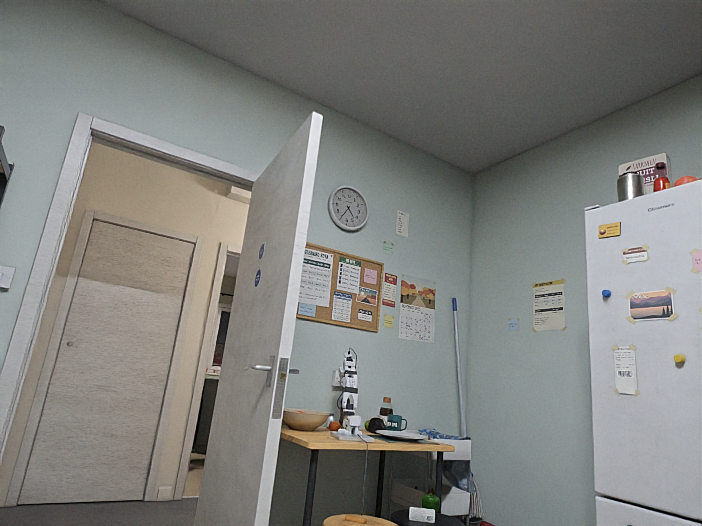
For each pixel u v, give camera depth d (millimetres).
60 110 2010
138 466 3276
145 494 3257
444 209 3229
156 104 2245
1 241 1816
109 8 2201
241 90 2513
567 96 2491
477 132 2918
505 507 2607
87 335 3243
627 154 2459
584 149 2693
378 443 1946
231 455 1722
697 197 1555
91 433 3157
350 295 2661
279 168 2002
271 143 2559
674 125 2282
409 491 2398
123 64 2192
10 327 1784
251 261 2098
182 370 3547
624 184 1908
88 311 3272
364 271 2747
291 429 2128
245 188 2499
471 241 3325
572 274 2577
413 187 3100
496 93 2527
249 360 1779
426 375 2881
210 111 2393
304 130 1778
